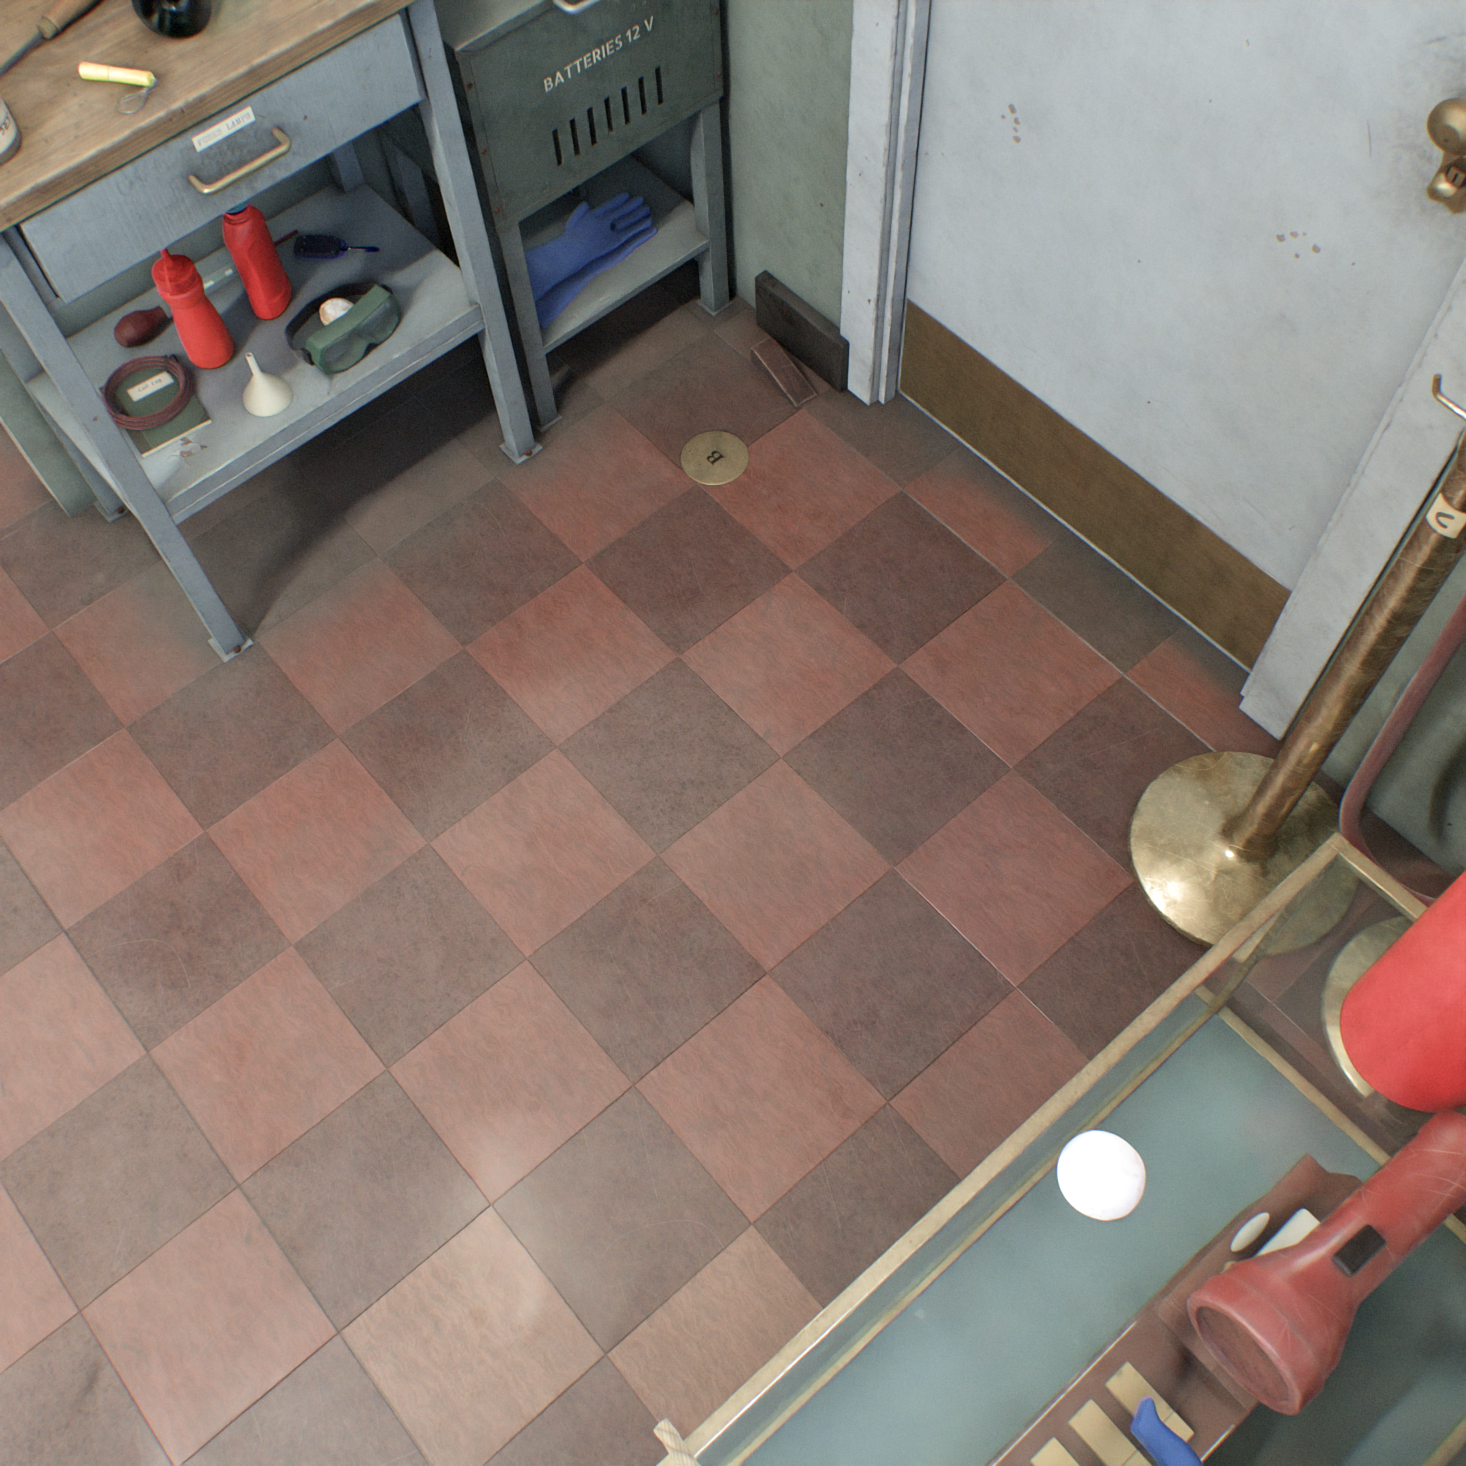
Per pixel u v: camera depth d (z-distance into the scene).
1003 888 2.045
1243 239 1.685
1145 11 1.600
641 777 2.156
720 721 2.192
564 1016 1.991
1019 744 2.148
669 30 2.055
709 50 2.131
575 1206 1.873
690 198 2.519
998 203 1.976
